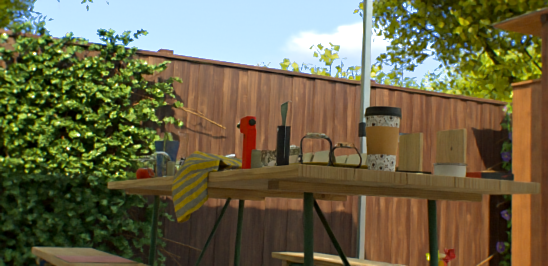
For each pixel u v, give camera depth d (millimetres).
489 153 6554
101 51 4904
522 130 5684
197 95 5315
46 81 4732
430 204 1914
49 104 4827
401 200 6062
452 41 15633
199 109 5306
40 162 4586
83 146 4824
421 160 1947
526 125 5650
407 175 1604
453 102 6406
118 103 5032
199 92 5317
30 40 4663
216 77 5395
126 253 4813
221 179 1867
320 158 1738
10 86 4573
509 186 1739
